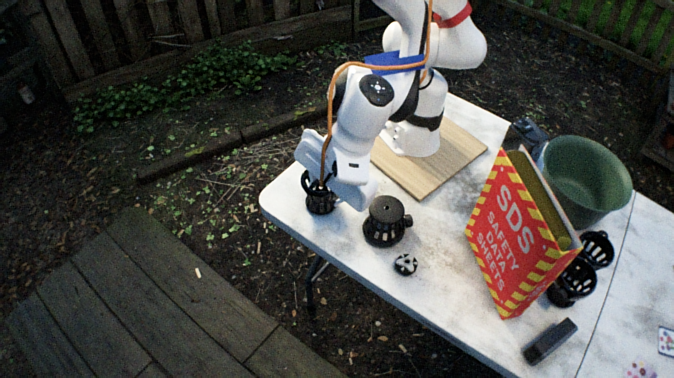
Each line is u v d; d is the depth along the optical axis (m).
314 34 2.807
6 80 2.188
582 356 0.820
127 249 1.840
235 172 2.143
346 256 0.996
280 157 2.208
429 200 1.104
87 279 1.728
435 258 0.992
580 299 0.826
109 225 1.927
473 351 0.858
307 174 1.044
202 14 2.364
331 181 0.882
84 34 2.069
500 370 0.836
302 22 2.693
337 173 0.773
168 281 1.743
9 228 1.897
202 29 2.438
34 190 2.069
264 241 1.882
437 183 1.124
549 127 2.407
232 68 2.561
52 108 2.530
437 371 1.509
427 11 0.735
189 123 2.392
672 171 2.123
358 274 0.972
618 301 0.901
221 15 2.404
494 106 2.519
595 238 0.925
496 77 2.721
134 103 2.417
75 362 1.477
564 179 1.143
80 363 1.477
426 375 1.499
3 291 1.661
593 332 0.858
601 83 2.758
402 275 0.964
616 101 2.625
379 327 1.630
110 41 2.117
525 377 0.799
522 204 0.747
